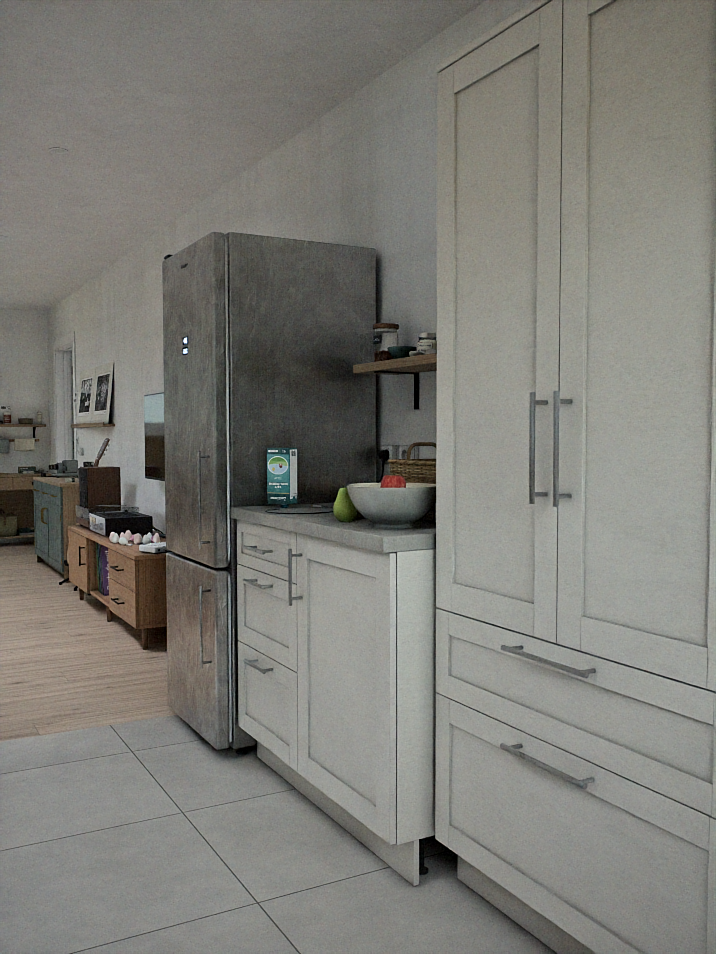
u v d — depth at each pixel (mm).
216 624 3111
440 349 2188
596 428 1737
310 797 2798
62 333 8932
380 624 2241
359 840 2519
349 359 3315
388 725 2219
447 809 2213
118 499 6508
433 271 3074
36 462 9671
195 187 4864
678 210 1548
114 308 7035
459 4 2802
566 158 1779
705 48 1490
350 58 3202
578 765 1795
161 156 4323
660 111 1577
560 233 1803
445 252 2158
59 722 3572
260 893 2236
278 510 2945
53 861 2406
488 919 2114
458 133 2112
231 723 3165
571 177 1768
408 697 2234
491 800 2066
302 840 2528
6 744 3318
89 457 7979
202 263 3127
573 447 1783
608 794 1723
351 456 3337
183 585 3415
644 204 1615
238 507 3070
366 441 3365
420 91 3116
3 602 6148
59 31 2985
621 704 1697
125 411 6817
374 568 2261
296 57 3193
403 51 3145
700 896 1545
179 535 3443
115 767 3087
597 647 1739
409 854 2282
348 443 3328
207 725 3208
